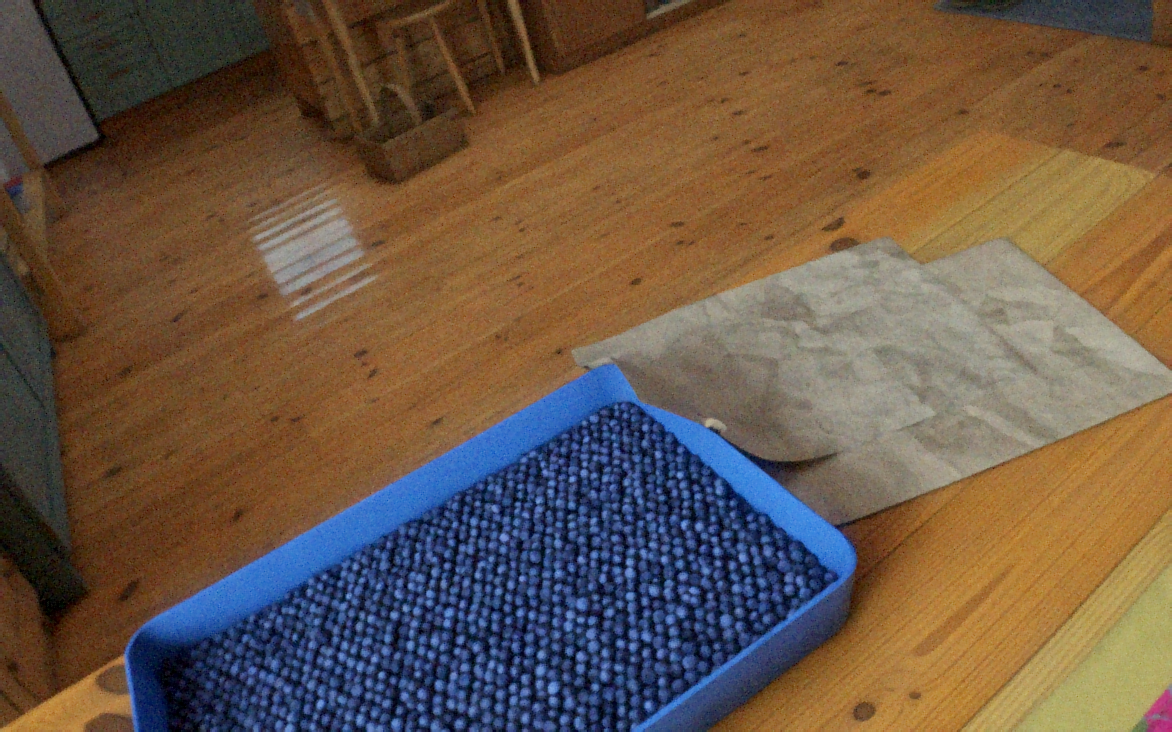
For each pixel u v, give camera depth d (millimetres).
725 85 3203
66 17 4421
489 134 3319
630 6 3793
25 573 1580
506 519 526
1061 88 2610
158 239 3234
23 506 1546
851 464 531
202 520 1791
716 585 455
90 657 1517
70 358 2570
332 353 2242
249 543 1702
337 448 1903
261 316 2505
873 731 390
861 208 781
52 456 1868
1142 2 3060
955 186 778
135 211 3585
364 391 2066
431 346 2166
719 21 3881
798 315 665
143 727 418
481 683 433
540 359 2019
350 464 1848
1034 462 500
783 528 479
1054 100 2551
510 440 570
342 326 2349
